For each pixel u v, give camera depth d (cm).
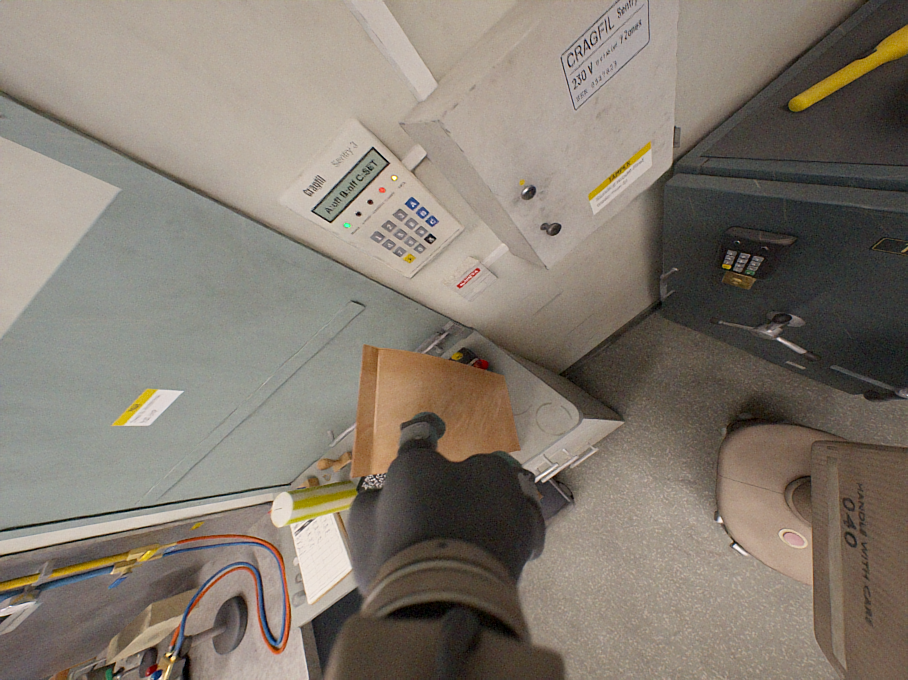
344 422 70.8
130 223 27.5
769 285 65.3
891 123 39.9
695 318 106.5
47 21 19.7
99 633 88.1
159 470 52.0
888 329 56.2
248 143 28.8
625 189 47.3
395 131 34.2
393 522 12.9
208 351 40.5
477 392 46.8
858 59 42.9
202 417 48.2
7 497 41.3
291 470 74.8
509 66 26.5
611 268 85.6
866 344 63.9
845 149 41.4
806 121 45.9
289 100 28.0
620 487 112.7
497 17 31.3
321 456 77.2
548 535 118.0
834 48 48.7
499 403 51.9
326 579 59.0
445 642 6.7
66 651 85.8
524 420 53.4
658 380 121.7
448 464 15.8
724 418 105.8
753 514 76.3
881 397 76.3
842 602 34.1
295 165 31.8
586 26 27.3
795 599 81.4
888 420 86.6
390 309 51.7
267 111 27.8
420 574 9.8
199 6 22.1
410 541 12.0
